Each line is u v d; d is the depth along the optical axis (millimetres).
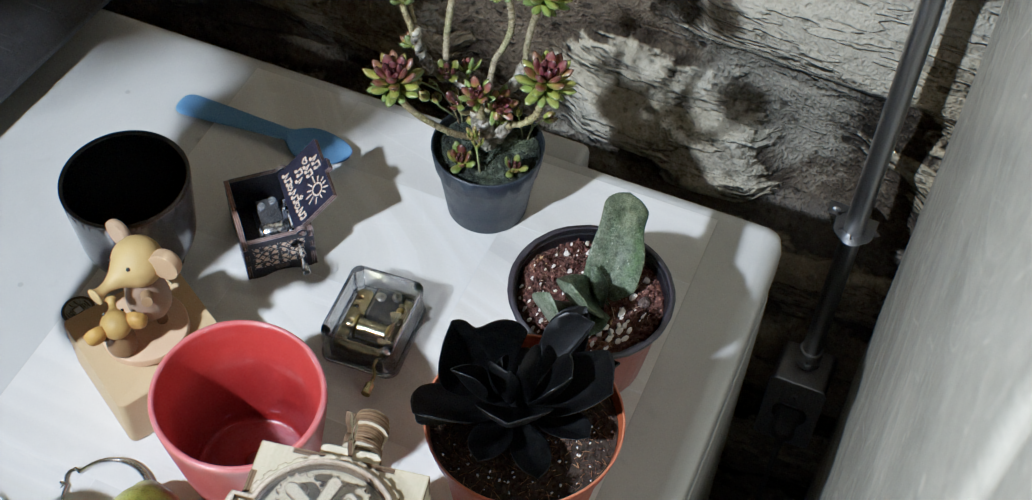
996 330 368
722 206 1283
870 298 1264
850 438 934
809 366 1280
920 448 456
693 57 1166
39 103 1086
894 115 1018
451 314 964
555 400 808
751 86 1158
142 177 974
